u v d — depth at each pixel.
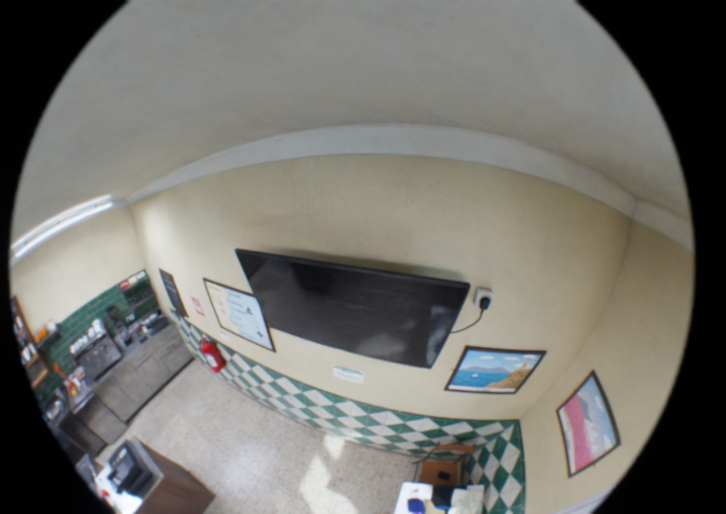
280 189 0.815
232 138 0.564
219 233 1.062
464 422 1.061
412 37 0.127
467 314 0.758
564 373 0.647
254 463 1.375
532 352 0.687
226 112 0.321
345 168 0.696
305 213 0.822
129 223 1.715
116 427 0.774
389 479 1.326
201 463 1.144
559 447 0.380
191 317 1.803
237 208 0.938
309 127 0.572
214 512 0.630
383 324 0.718
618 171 0.179
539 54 0.069
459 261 0.691
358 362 1.086
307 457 1.564
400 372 1.016
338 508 1.019
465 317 0.766
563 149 0.303
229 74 0.176
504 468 0.714
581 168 0.331
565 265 0.523
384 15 0.095
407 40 0.134
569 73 0.063
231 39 0.102
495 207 0.572
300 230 0.863
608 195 0.317
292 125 0.529
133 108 0.130
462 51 0.130
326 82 0.261
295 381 1.448
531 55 0.079
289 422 1.962
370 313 0.704
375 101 0.352
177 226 1.236
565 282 0.542
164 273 1.661
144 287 2.072
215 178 0.915
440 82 0.227
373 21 0.106
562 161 0.364
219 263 1.173
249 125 0.459
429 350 0.730
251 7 0.063
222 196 0.945
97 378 0.832
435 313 0.607
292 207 0.831
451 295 0.547
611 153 0.142
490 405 0.923
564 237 0.493
